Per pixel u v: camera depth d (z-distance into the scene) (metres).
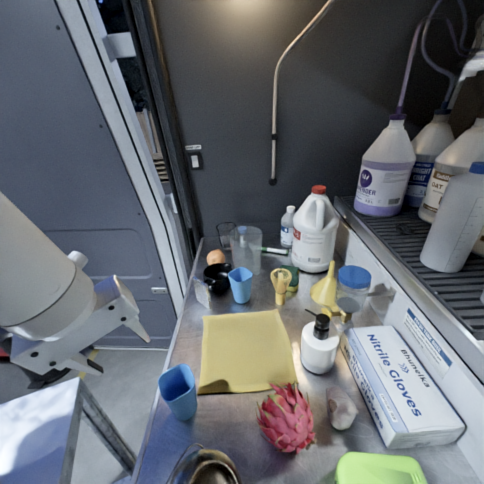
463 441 0.421
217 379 0.558
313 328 0.538
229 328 0.681
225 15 0.710
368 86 0.821
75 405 0.655
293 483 0.404
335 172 1.005
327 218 0.788
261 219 1.144
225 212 1.119
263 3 0.695
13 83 0.915
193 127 0.896
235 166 0.987
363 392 0.500
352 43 0.751
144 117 8.006
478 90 0.761
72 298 0.223
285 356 0.596
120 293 0.263
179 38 0.741
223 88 0.822
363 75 0.802
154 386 1.535
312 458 0.430
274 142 0.910
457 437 0.433
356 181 1.030
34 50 0.857
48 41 0.840
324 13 0.506
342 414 0.444
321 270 0.861
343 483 0.370
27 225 0.194
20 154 1.055
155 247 1.260
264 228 1.171
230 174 1.008
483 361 0.393
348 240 0.866
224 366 0.584
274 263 0.937
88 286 0.245
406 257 0.631
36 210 1.196
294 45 0.644
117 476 1.173
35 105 0.949
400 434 0.402
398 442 0.418
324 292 0.738
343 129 0.903
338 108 0.861
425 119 0.884
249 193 1.061
